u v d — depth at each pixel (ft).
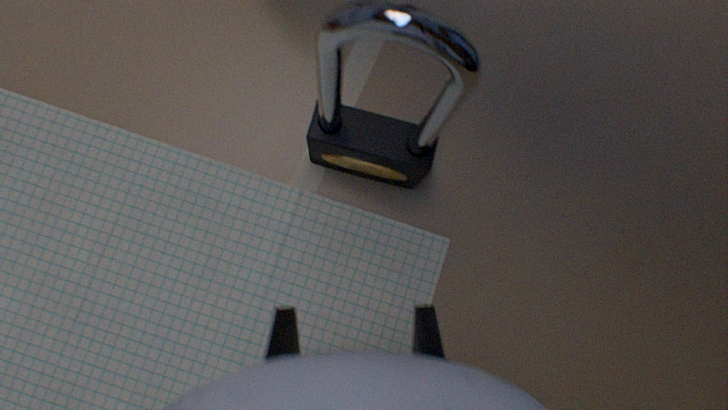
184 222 0.717
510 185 0.764
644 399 0.727
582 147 0.782
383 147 0.608
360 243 0.731
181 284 0.703
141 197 0.718
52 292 0.688
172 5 0.769
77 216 0.707
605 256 0.757
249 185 0.732
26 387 0.666
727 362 0.745
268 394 0.210
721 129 0.806
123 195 0.716
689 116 0.805
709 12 0.839
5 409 0.660
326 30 0.364
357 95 0.767
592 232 0.762
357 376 0.215
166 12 0.767
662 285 0.757
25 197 0.705
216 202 0.724
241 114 0.750
